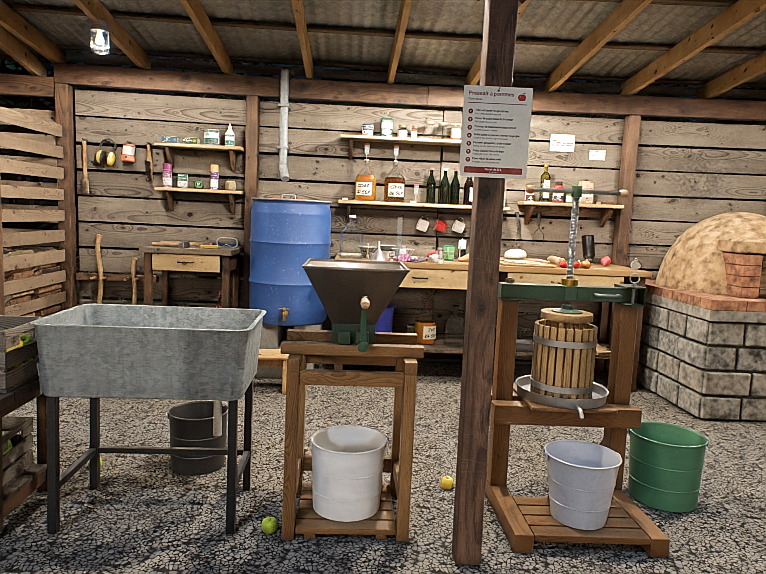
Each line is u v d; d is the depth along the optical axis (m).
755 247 3.850
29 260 4.121
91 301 4.777
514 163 1.966
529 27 3.932
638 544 2.237
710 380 3.812
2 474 2.194
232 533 2.261
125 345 2.131
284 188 4.743
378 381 2.188
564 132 4.791
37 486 2.469
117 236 4.728
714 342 3.788
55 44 4.467
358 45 4.336
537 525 2.294
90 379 2.150
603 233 4.899
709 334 3.790
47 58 4.428
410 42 4.219
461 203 4.818
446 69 4.678
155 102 4.625
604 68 4.624
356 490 2.289
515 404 2.499
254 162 4.620
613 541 2.231
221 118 4.659
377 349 2.235
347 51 4.457
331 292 2.200
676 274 4.301
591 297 2.521
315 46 4.388
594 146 4.814
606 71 4.649
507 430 2.567
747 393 3.832
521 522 2.299
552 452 2.439
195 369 2.159
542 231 4.875
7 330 2.172
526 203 4.641
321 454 2.300
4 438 2.272
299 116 4.683
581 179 4.840
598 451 2.431
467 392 2.053
